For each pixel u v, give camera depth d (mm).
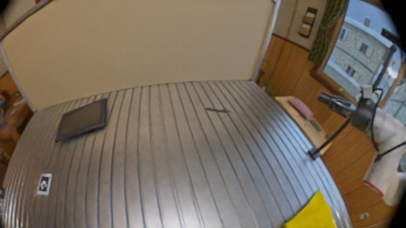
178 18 422
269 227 223
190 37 502
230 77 739
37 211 119
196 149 401
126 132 414
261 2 403
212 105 573
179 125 455
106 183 274
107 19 324
